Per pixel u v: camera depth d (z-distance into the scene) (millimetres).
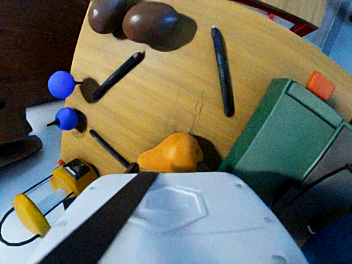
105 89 274
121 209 53
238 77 213
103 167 341
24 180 358
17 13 362
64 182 282
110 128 301
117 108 283
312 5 216
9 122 313
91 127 316
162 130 272
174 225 51
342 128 125
